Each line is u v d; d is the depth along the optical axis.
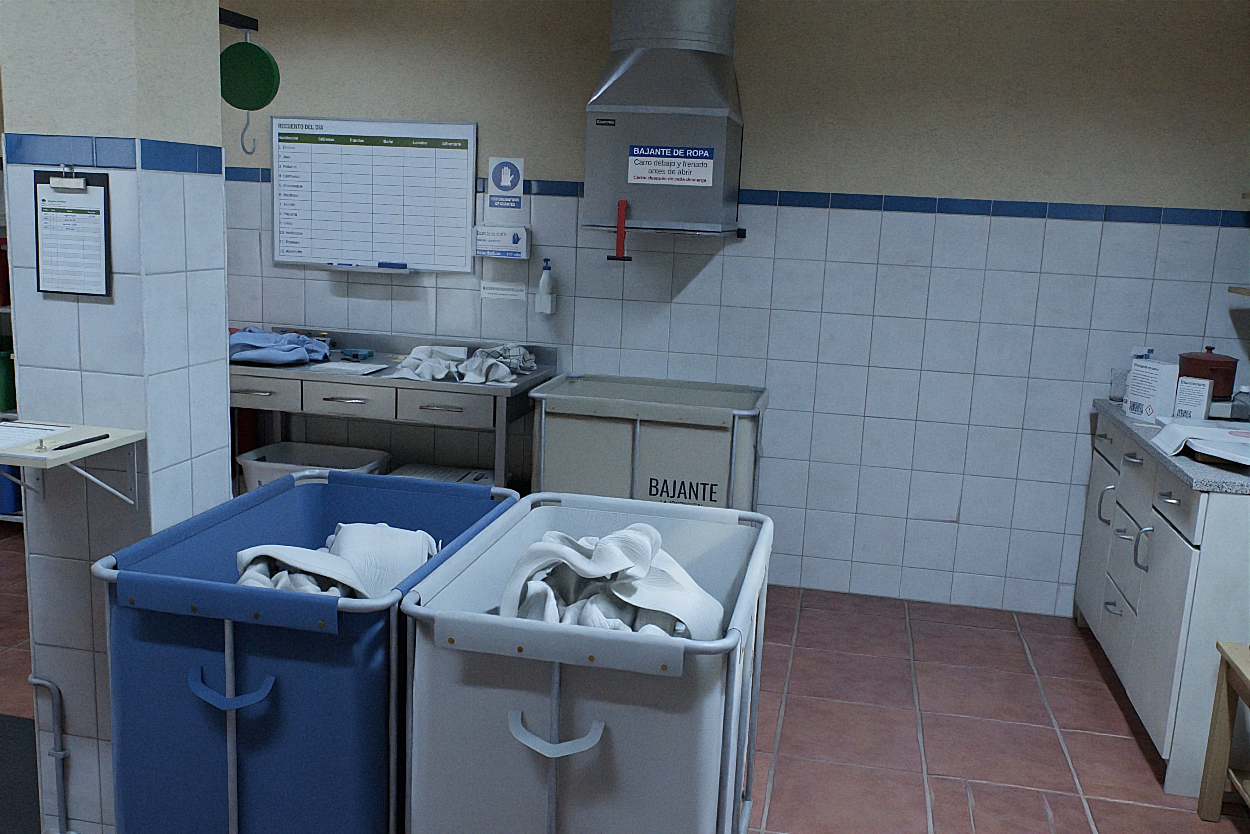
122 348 2.269
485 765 1.978
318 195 4.817
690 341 4.615
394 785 2.076
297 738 2.047
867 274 4.426
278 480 2.734
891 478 4.548
